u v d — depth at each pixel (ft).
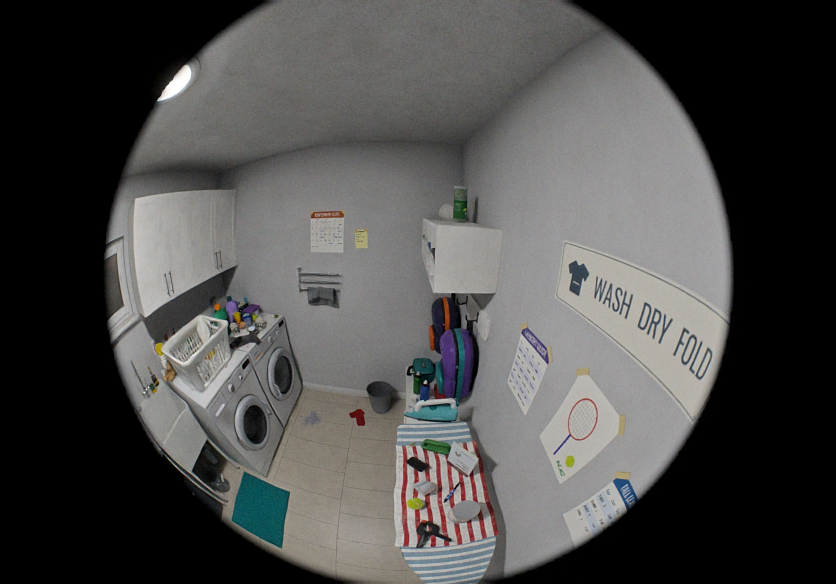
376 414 6.699
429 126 4.202
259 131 3.051
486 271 3.457
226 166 4.575
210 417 2.079
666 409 0.347
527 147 2.260
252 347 4.440
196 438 1.652
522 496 1.414
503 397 2.828
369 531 2.196
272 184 5.408
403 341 6.938
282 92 1.893
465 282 3.487
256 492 2.135
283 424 5.104
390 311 6.647
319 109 2.878
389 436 5.787
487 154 3.710
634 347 0.841
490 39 1.067
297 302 6.442
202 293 4.798
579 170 1.414
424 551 0.874
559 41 0.681
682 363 0.356
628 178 0.858
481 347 4.071
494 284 3.521
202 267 4.054
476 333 4.443
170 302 3.081
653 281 0.734
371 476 4.158
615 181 1.005
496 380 3.186
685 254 0.438
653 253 0.733
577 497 0.645
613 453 0.624
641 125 0.520
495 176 3.444
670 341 0.515
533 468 1.530
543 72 1.360
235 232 5.644
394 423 6.368
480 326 4.042
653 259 0.736
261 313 6.242
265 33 0.478
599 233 1.291
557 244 1.911
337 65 1.610
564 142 1.520
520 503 1.357
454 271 3.432
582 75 0.830
